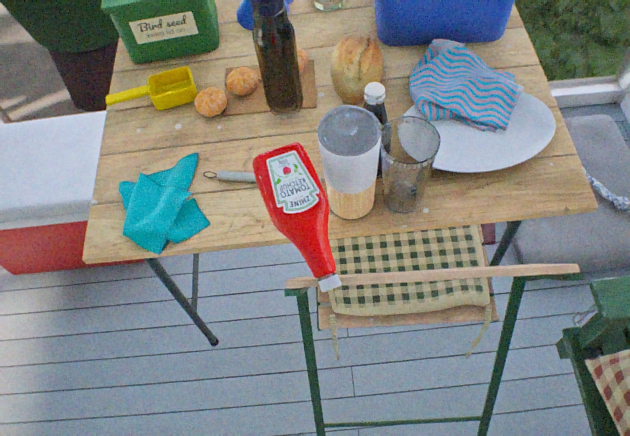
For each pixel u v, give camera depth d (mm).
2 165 1455
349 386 1458
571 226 1545
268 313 1582
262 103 1031
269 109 1022
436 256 1119
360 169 759
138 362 1535
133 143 1011
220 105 1001
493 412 1394
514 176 910
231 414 1443
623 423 908
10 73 2203
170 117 1037
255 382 1482
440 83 989
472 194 898
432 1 985
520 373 1439
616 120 1841
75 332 1596
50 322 1618
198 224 908
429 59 1022
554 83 1854
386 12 1016
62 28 1648
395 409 1418
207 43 1098
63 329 1604
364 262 1124
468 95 962
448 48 1013
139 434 1432
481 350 1479
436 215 883
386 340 1514
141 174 946
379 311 1068
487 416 1300
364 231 880
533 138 931
